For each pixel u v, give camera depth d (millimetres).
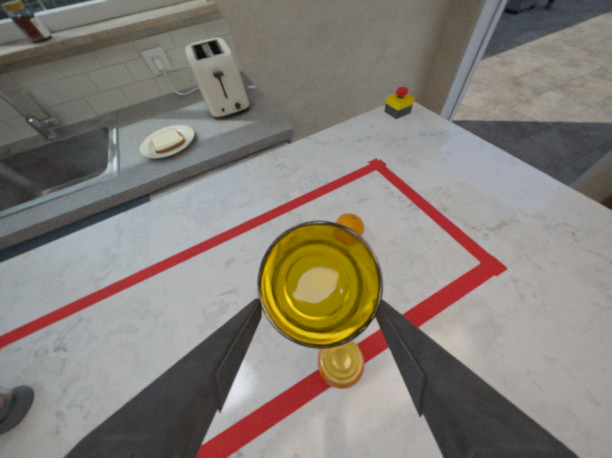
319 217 594
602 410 343
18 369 450
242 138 829
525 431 63
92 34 830
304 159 730
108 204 733
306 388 391
